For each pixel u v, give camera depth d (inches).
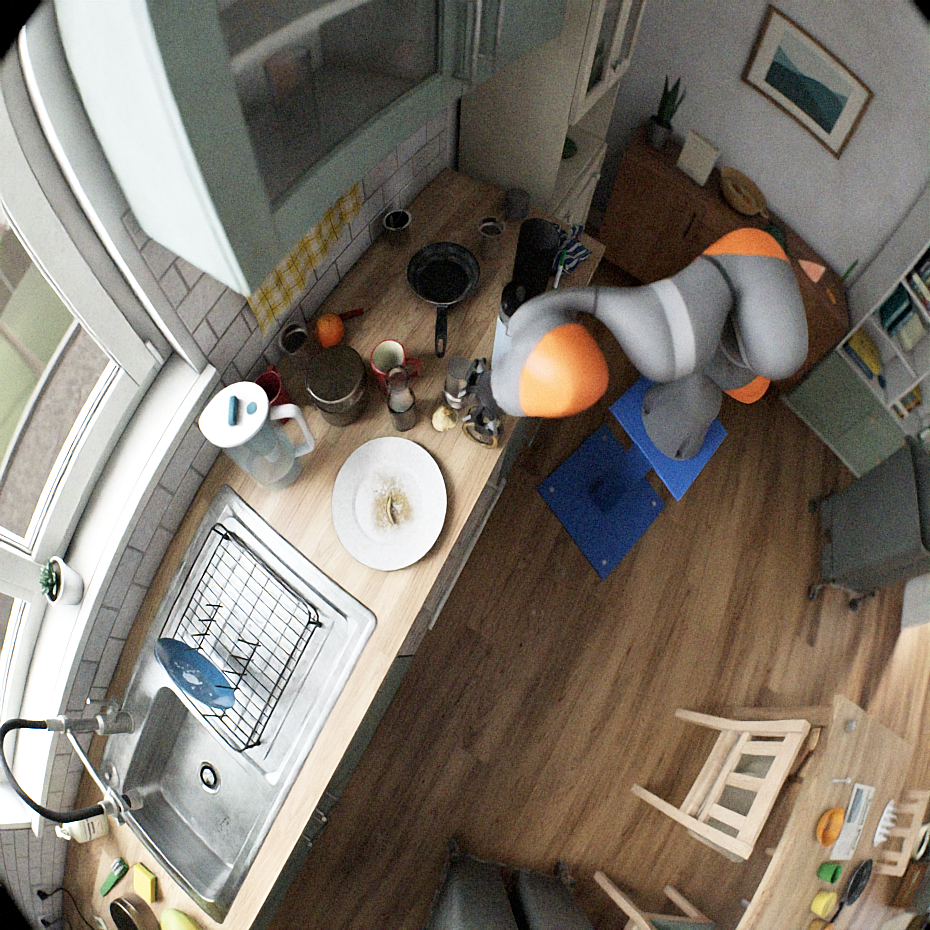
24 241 11.87
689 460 48.91
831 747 36.13
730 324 27.43
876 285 51.64
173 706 32.19
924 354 49.93
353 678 32.08
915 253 38.00
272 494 36.26
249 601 33.28
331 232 34.71
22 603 19.72
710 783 46.34
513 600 70.13
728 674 67.38
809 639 69.73
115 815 16.65
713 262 21.17
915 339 49.42
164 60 6.66
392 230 43.72
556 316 23.41
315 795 28.52
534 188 49.88
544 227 39.01
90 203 13.75
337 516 35.38
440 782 59.91
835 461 84.30
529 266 39.18
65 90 7.69
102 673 26.98
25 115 6.87
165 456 28.26
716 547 75.11
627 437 80.84
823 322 61.05
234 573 33.08
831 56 31.77
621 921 51.44
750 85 48.46
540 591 70.86
